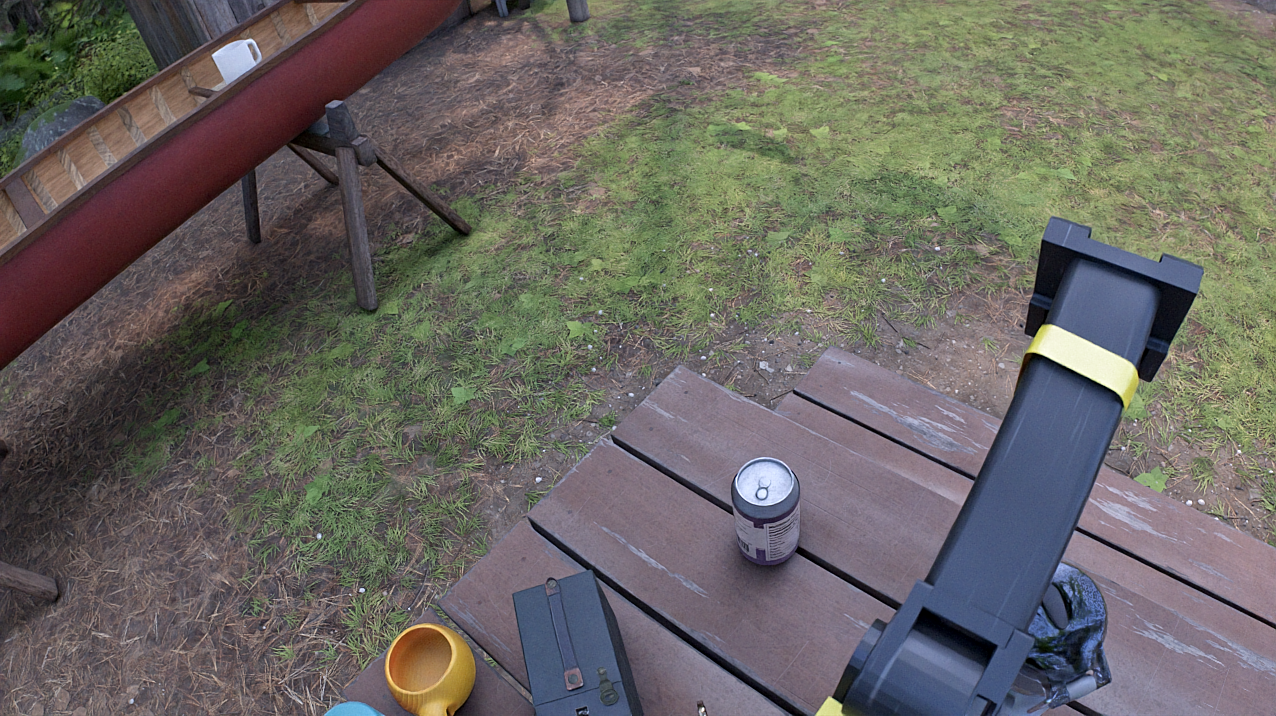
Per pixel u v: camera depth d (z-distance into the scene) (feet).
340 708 1.607
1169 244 6.377
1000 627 0.879
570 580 2.094
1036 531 0.928
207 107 5.976
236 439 6.889
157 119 7.702
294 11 8.367
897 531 2.379
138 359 8.318
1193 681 1.743
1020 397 1.025
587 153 9.555
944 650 0.910
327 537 5.822
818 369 4.337
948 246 6.966
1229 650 1.767
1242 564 2.838
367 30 7.283
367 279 7.744
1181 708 1.700
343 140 7.222
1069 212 7.003
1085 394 0.979
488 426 6.406
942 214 7.342
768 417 2.845
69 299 5.566
